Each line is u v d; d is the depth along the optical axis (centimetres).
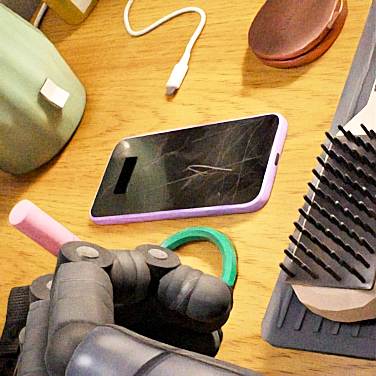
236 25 65.3
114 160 63.6
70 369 17.5
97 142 67.7
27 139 67.1
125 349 17.4
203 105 62.3
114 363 17.2
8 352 58.4
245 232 53.0
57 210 66.0
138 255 22.3
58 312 18.9
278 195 53.1
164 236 57.2
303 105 56.1
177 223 57.1
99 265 21.1
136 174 61.1
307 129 54.7
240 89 60.8
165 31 70.7
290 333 46.4
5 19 65.1
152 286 22.3
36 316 21.8
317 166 51.9
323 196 45.1
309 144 53.9
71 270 20.6
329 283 42.8
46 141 68.1
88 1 79.4
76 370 17.3
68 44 79.2
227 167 55.9
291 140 55.0
